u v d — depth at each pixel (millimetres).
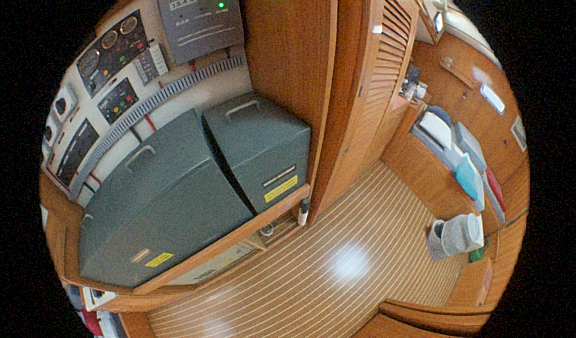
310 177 513
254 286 849
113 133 221
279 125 344
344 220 1083
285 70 288
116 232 158
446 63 569
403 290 677
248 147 306
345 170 745
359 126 459
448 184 723
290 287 838
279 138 316
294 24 169
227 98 471
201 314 687
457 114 882
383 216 1060
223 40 243
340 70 223
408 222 991
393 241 928
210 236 427
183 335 527
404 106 696
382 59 259
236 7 173
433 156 794
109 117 182
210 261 631
